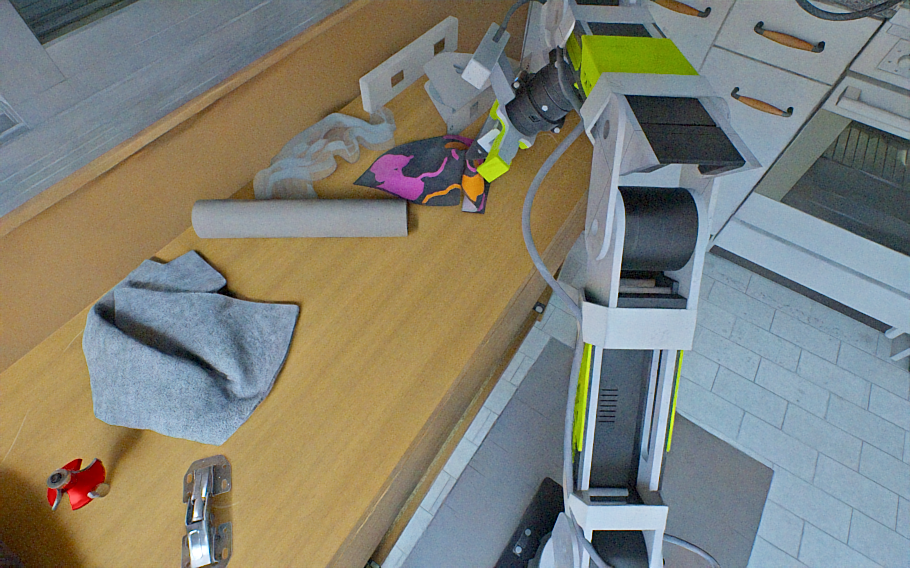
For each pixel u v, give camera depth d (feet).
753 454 4.100
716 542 1.649
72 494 1.345
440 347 1.822
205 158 2.107
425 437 1.857
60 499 1.362
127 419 1.555
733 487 1.753
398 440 1.622
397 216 1.982
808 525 3.806
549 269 2.690
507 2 3.854
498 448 1.793
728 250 4.858
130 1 1.596
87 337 1.650
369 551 2.041
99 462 1.413
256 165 2.384
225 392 1.651
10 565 1.312
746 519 1.694
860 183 4.470
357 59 2.646
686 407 4.307
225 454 1.573
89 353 1.642
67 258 1.797
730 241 4.767
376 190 2.261
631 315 0.991
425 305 1.922
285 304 1.897
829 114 3.517
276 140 2.419
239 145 2.233
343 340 1.820
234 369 1.678
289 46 2.160
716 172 0.879
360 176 2.300
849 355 4.676
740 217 4.514
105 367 1.612
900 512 3.891
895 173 4.570
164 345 1.681
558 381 1.953
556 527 1.323
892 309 4.318
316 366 1.757
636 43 1.139
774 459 4.084
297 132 2.520
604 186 0.981
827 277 4.453
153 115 1.791
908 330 4.377
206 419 1.560
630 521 1.107
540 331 4.674
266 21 2.022
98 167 1.698
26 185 1.553
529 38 4.397
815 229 4.187
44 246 1.705
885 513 3.882
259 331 1.811
